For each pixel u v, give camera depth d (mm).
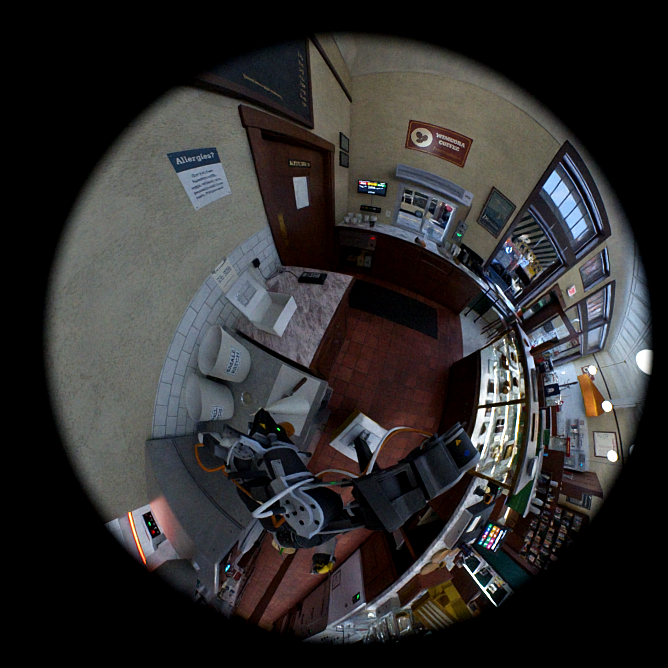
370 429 824
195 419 197
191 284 244
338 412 1289
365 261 1953
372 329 1703
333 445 762
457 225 857
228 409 411
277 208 534
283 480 63
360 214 1368
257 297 607
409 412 1269
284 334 653
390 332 1691
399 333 1690
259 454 95
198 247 188
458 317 1865
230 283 520
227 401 425
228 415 404
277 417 486
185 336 276
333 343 1004
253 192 245
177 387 199
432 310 1873
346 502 657
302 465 102
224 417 372
